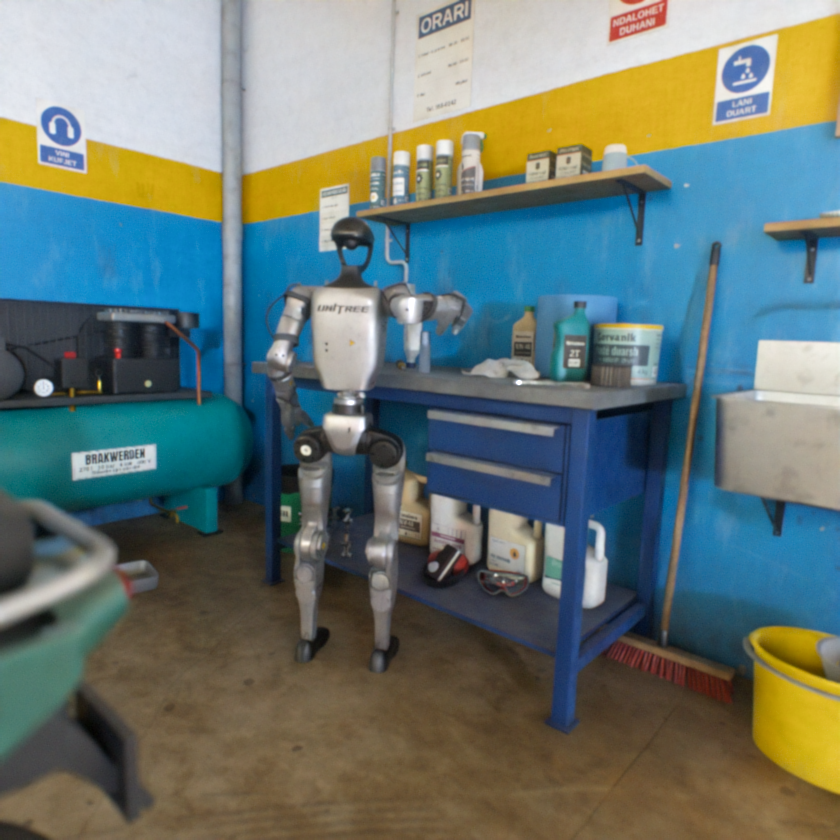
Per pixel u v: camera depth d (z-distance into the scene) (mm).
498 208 2209
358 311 1642
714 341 1801
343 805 1268
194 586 2335
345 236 1631
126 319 2639
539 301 1931
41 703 528
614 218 1974
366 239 1658
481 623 1723
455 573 2019
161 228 3101
